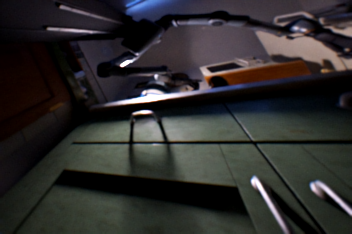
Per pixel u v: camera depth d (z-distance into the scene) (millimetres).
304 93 292
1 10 165
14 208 227
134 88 1640
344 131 192
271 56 905
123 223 167
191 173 198
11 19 183
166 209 168
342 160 161
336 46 392
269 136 218
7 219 212
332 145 179
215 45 1609
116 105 496
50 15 228
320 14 579
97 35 431
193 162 213
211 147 230
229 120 279
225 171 187
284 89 318
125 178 226
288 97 294
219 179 179
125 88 1778
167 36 1794
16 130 366
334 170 154
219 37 1584
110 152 290
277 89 323
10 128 357
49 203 222
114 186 218
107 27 441
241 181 170
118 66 541
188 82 602
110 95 1497
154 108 425
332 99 254
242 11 1475
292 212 133
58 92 527
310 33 426
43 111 447
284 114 252
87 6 283
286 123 232
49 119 465
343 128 196
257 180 148
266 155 191
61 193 234
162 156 241
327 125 208
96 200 204
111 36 537
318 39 418
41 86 484
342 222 119
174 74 1672
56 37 285
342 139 183
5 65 418
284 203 140
